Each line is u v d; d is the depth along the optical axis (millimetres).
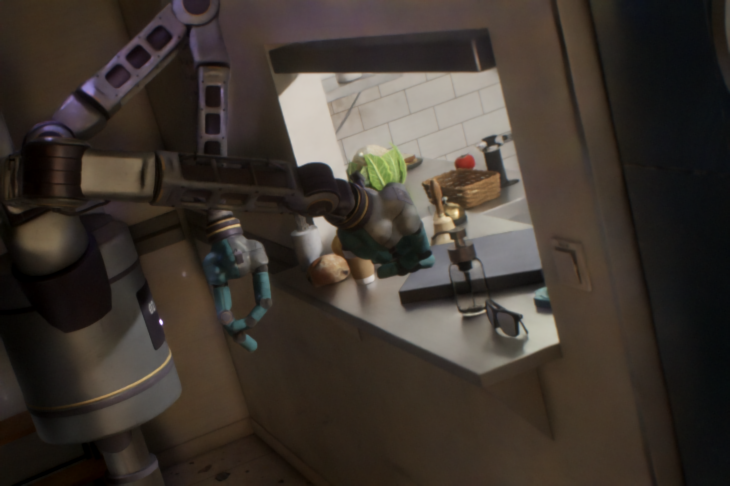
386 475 3331
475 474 2702
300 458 4197
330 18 2510
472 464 2696
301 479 4196
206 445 4682
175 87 3909
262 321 3982
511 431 2430
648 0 1595
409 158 4173
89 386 2549
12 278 2490
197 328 4571
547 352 2101
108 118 2768
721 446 1822
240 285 4080
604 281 1884
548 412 2240
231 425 4692
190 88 3722
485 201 3435
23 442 4484
